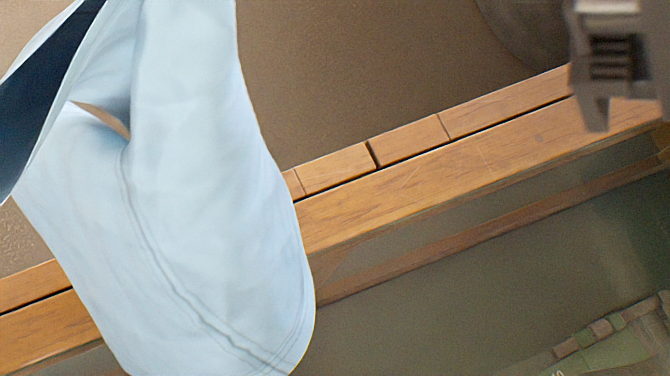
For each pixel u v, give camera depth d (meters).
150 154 0.443
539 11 1.598
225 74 0.392
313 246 0.680
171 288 0.499
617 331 1.204
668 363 1.207
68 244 0.586
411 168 0.699
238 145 0.445
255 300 0.512
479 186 0.696
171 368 0.557
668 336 1.217
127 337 0.578
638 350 1.193
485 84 1.708
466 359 1.205
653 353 1.194
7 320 0.661
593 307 1.228
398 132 0.711
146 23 0.356
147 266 0.497
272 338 0.533
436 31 1.739
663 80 0.216
